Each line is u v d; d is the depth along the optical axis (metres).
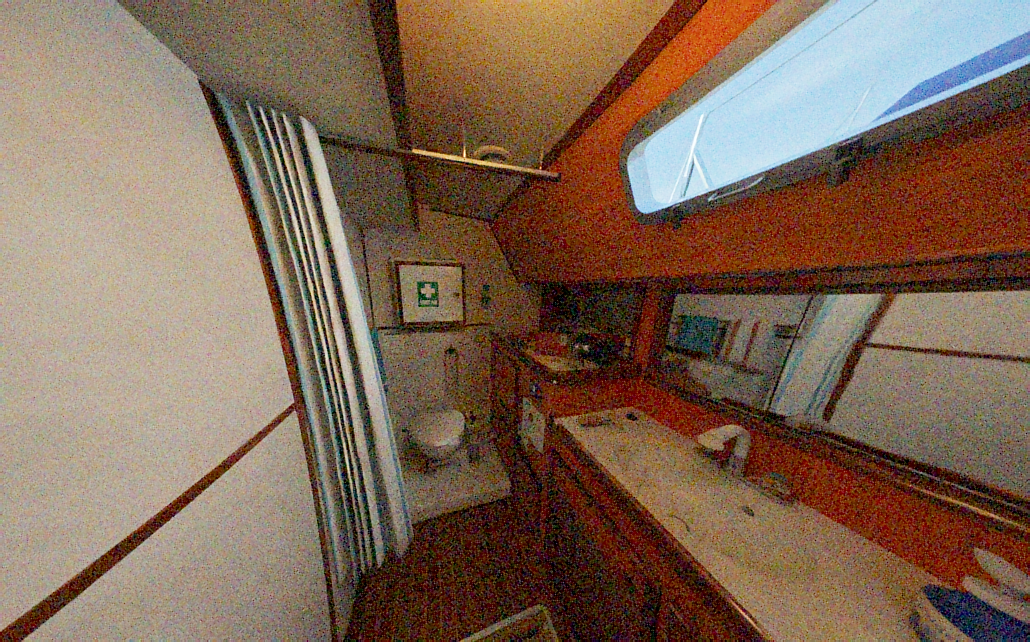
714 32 0.416
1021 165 0.326
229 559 0.437
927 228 0.373
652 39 0.469
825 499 0.597
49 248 0.272
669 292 0.857
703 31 0.424
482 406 1.912
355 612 1.020
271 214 0.532
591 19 0.453
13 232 0.258
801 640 0.407
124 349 0.309
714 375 0.768
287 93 0.466
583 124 0.650
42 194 0.276
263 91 0.469
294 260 0.549
